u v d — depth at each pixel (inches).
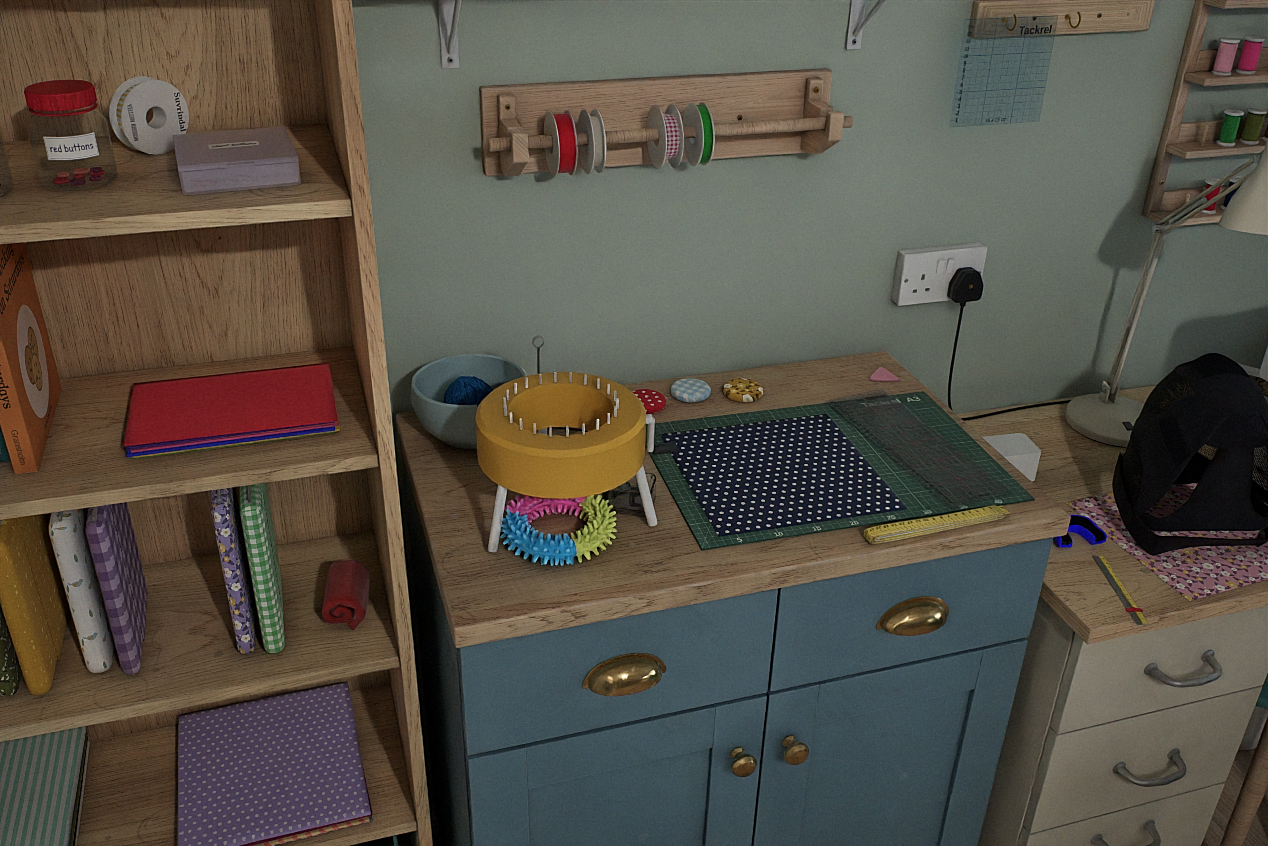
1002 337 76.55
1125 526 64.79
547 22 57.61
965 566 57.46
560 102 59.04
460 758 56.10
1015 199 71.50
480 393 60.65
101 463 50.48
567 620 50.44
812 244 68.57
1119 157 72.39
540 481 50.72
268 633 56.26
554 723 54.02
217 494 53.21
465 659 50.51
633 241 64.88
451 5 55.67
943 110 66.92
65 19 49.82
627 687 52.88
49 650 54.79
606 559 53.20
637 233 64.72
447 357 63.11
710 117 58.49
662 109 60.90
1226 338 83.03
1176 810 70.72
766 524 55.70
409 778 65.14
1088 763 65.35
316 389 55.04
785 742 59.49
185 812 62.31
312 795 63.51
